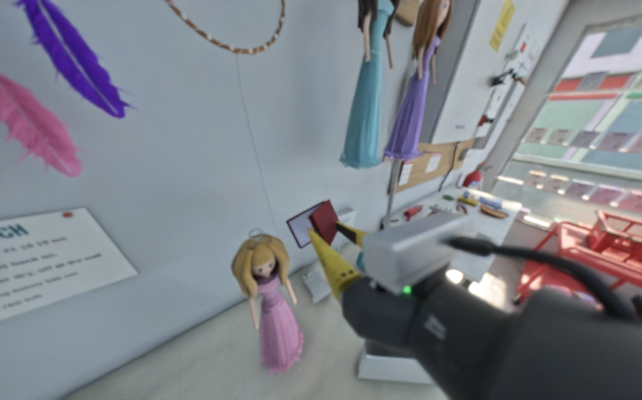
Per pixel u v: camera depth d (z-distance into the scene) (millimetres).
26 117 148
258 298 482
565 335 51
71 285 246
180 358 359
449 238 97
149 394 312
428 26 318
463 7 410
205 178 293
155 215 273
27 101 144
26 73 164
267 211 400
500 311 81
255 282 217
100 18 175
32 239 207
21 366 252
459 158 1102
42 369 269
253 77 274
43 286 229
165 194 269
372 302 102
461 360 71
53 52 138
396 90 491
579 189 1325
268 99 300
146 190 253
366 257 91
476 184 1305
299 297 491
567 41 1219
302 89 328
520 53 814
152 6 190
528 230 1628
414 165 741
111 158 219
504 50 583
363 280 119
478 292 1401
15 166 181
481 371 64
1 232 191
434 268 89
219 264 382
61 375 288
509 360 52
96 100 161
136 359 354
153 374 335
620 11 1049
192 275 354
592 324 53
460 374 70
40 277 224
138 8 185
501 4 443
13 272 209
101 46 182
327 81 352
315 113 367
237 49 210
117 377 329
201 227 324
